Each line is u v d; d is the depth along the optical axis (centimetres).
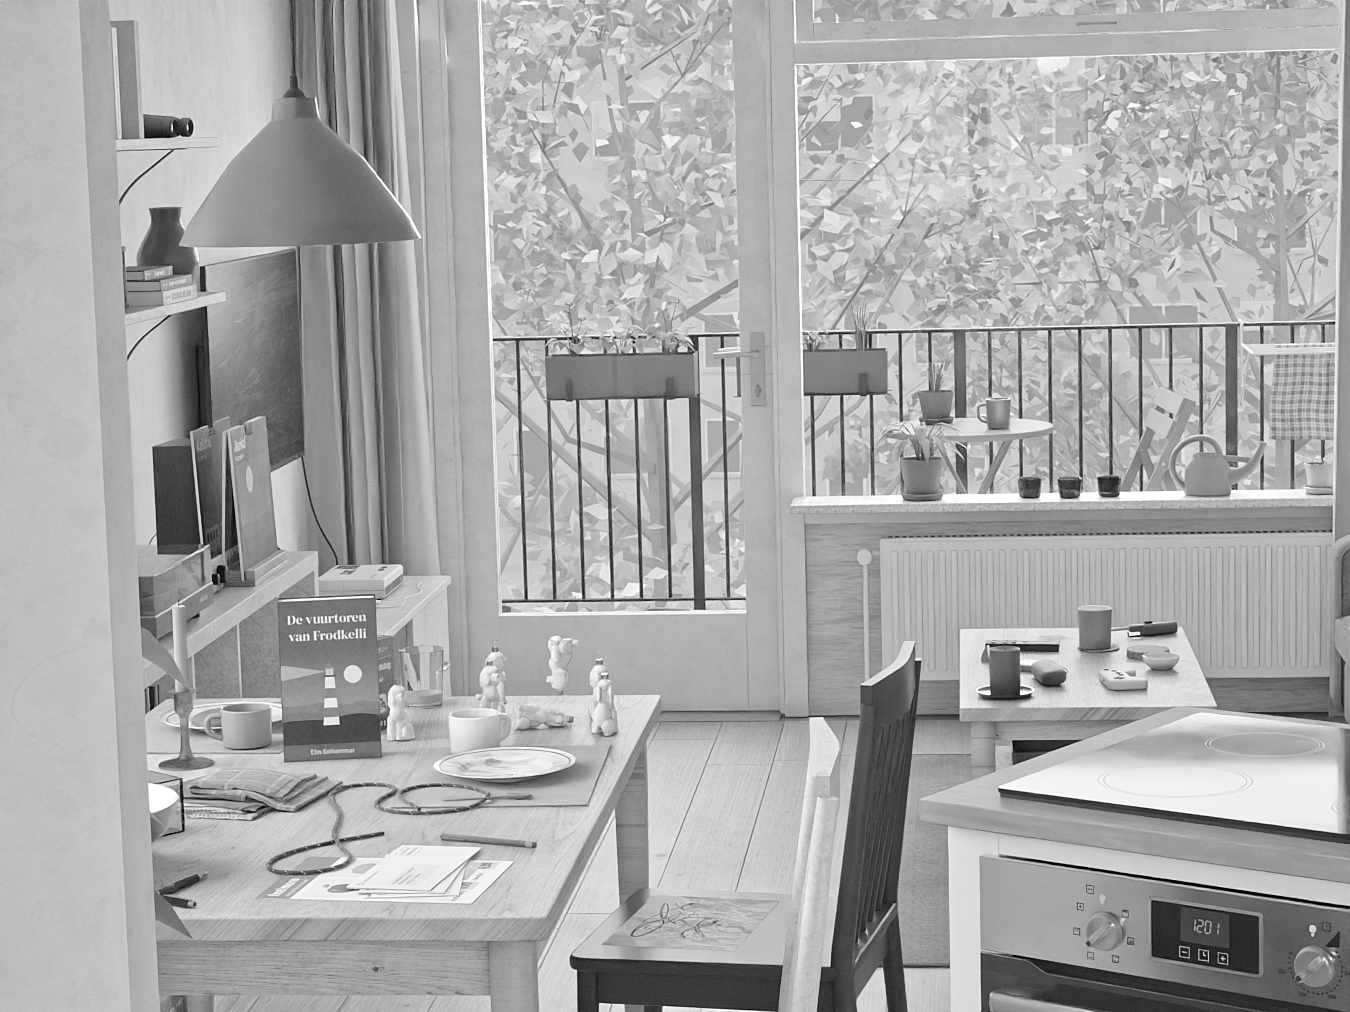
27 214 278.0
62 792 284.9
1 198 278.0
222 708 459.9
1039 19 818.2
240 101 765.3
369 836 399.4
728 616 849.7
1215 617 819.4
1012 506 816.0
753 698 852.1
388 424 837.3
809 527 843.2
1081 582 821.7
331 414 832.1
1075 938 338.8
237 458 613.5
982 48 819.5
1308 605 816.6
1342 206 791.1
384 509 835.5
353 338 828.6
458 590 853.2
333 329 826.8
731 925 460.2
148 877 294.0
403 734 462.3
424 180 838.8
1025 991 341.9
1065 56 817.8
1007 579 823.5
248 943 364.7
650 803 744.9
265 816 413.7
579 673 856.0
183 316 706.1
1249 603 818.0
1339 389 795.2
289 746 448.7
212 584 577.8
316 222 404.5
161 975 366.3
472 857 387.1
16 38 275.9
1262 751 364.1
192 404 713.2
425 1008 575.5
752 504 844.9
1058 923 340.0
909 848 689.3
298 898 368.2
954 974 351.3
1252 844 322.7
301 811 416.1
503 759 441.7
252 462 625.9
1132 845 331.5
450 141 839.7
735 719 846.4
